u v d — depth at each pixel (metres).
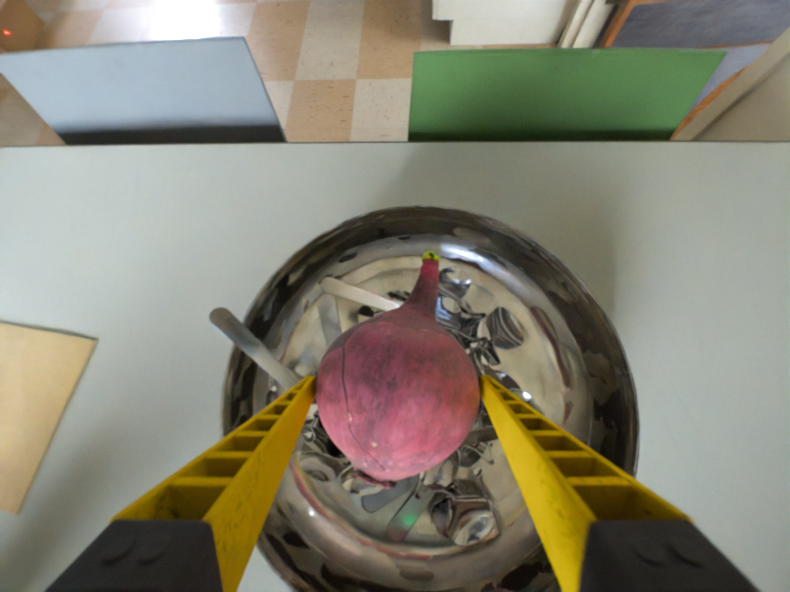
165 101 0.431
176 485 0.069
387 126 1.352
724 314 0.303
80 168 0.404
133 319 0.333
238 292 0.337
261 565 0.257
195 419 0.297
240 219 0.366
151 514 0.065
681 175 0.356
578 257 0.330
